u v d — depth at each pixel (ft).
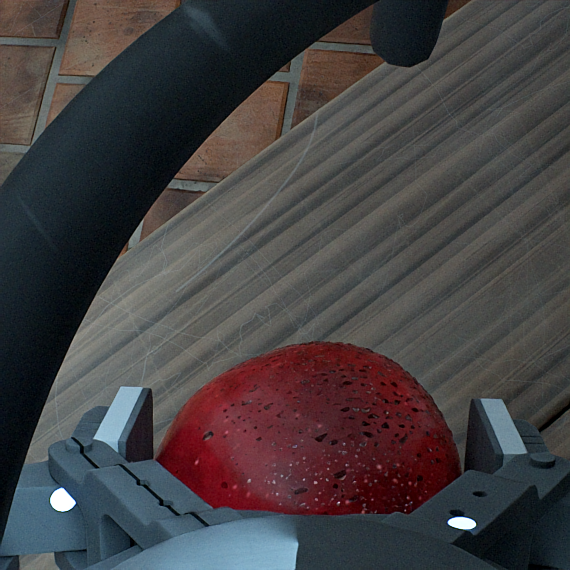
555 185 1.447
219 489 0.742
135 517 0.540
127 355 1.449
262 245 1.471
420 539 0.389
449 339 1.404
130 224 0.165
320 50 4.497
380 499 0.734
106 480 0.580
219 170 4.387
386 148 1.491
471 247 1.436
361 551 0.368
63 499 0.649
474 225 1.444
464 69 1.512
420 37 0.310
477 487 0.585
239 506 0.733
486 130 1.481
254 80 0.187
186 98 0.171
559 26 1.515
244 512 0.600
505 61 1.508
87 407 1.435
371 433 0.749
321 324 1.430
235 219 1.487
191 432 0.778
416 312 1.420
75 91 4.575
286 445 0.740
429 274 1.432
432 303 1.421
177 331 1.451
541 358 1.383
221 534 0.386
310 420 0.750
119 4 4.682
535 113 1.480
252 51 0.184
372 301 1.431
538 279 1.413
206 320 1.450
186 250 1.482
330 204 1.477
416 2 0.289
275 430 0.747
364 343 1.416
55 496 0.647
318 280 1.448
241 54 0.181
